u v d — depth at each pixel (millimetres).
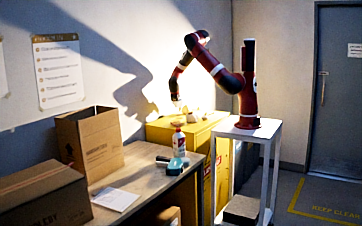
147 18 1966
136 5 1852
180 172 1451
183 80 2467
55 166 1103
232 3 3170
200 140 1911
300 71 2905
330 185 2796
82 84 1555
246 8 3087
